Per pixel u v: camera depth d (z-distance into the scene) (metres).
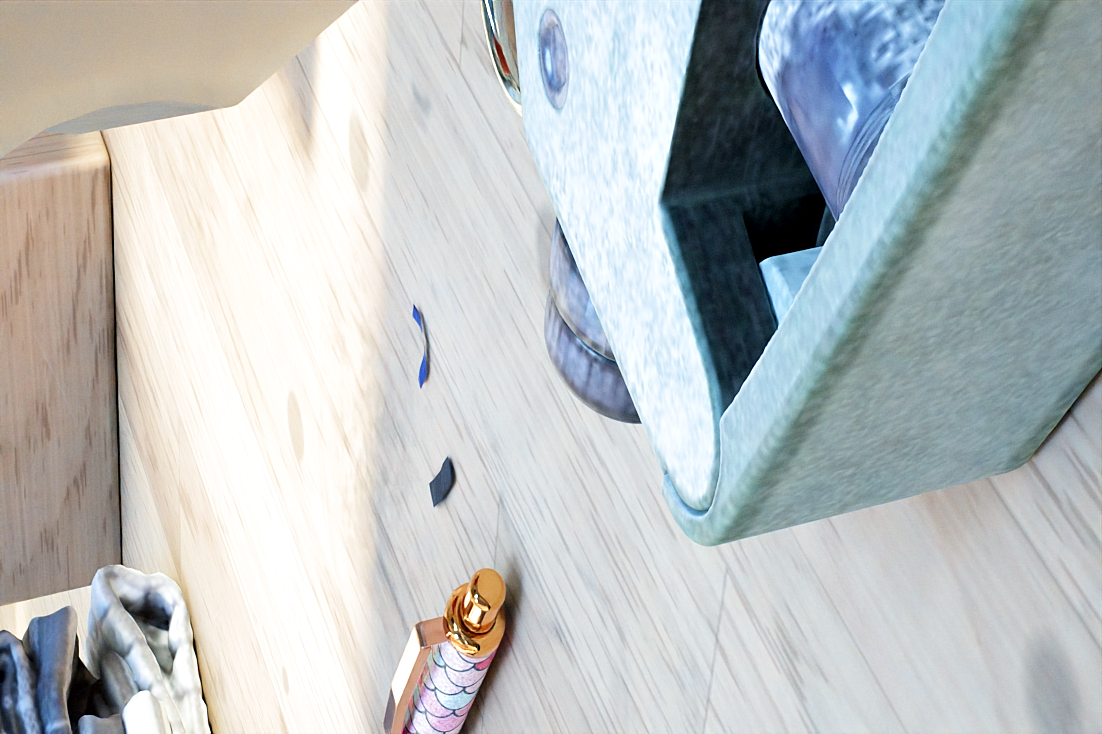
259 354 0.485
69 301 0.627
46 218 0.612
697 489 0.198
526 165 0.321
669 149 0.195
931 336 0.177
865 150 0.178
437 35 0.350
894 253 0.163
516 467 0.342
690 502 0.200
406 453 0.394
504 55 0.315
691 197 0.199
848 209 0.166
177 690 0.583
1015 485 0.213
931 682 0.232
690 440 0.198
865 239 0.165
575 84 0.212
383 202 0.387
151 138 0.560
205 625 0.577
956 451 0.199
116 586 0.589
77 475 0.657
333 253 0.420
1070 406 0.199
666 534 0.292
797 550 0.257
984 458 0.202
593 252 0.213
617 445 0.303
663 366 0.202
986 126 0.153
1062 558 0.207
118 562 0.679
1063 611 0.208
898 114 0.158
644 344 0.205
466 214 0.348
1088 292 0.180
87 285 0.627
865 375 0.178
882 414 0.186
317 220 0.428
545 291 0.321
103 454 0.657
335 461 0.438
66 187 0.610
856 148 0.179
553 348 0.232
